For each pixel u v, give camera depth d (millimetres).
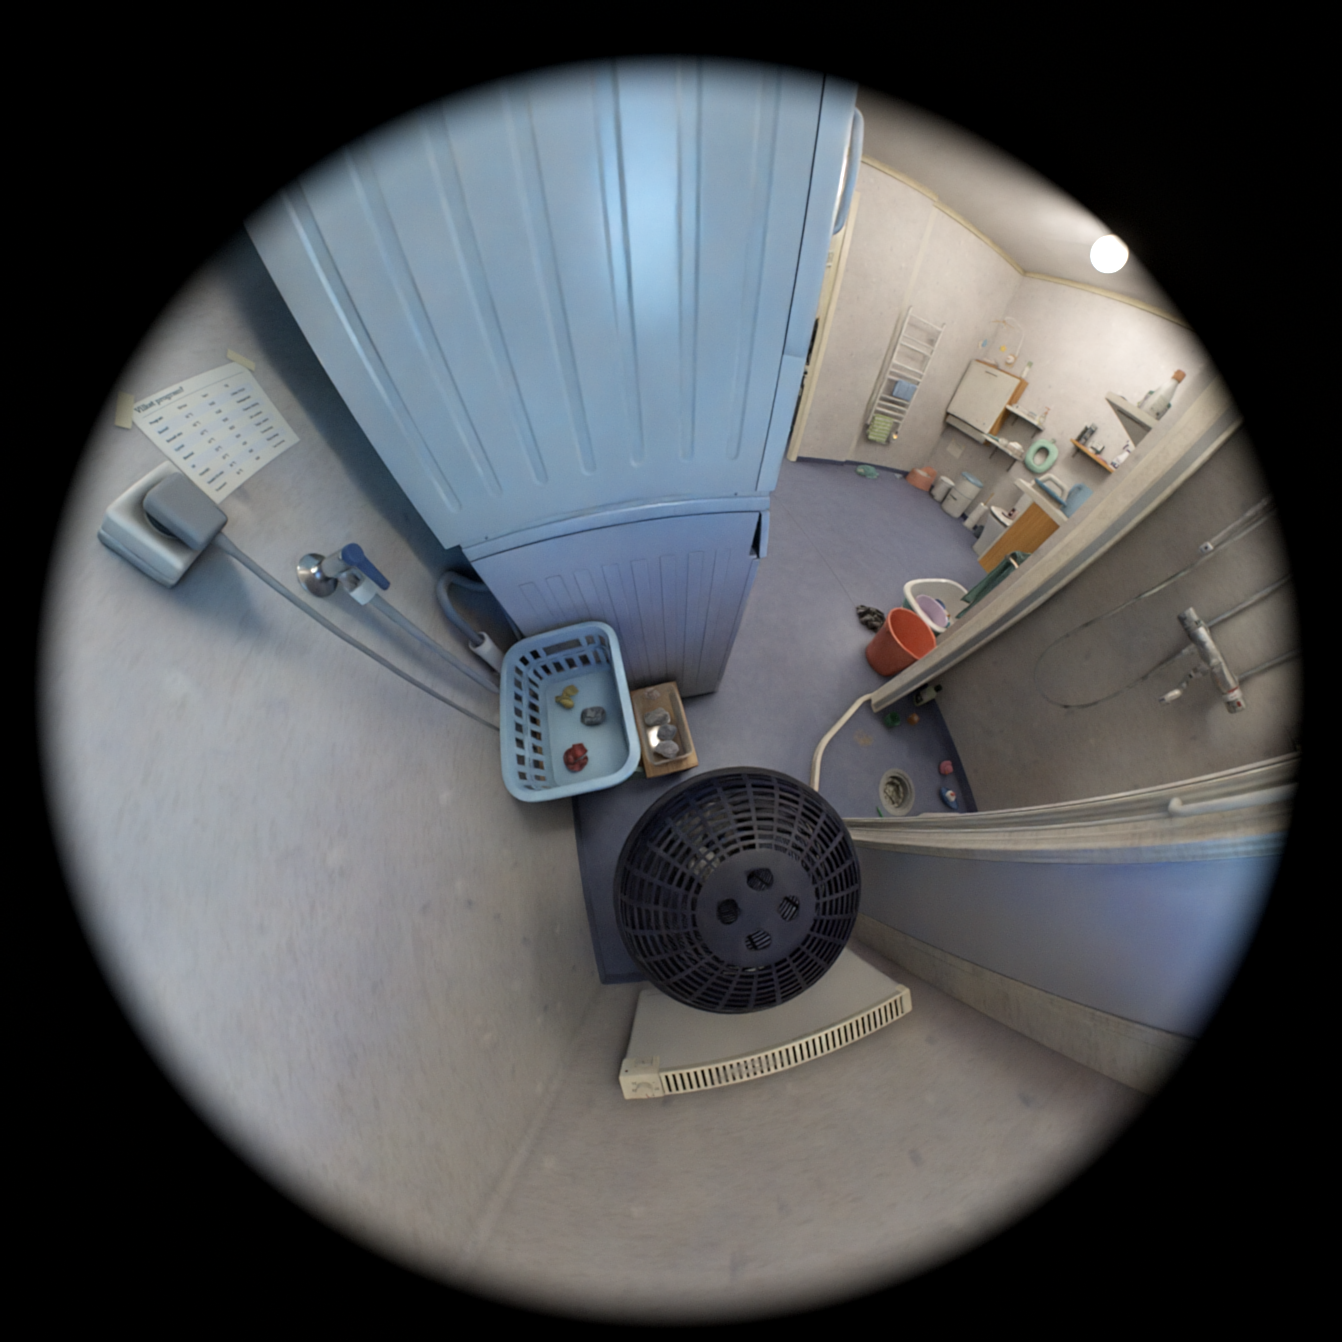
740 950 282
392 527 294
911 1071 165
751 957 277
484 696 543
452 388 173
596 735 629
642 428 277
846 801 969
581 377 207
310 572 167
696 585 573
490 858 429
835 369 1387
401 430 185
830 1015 318
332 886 146
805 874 323
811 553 1565
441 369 151
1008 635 660
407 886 239
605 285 125
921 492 2179
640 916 409
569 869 764
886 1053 220
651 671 890
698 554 496
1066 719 468
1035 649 562
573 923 664
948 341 940
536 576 463
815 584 1445
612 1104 232
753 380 231
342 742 207
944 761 980
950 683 969
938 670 714
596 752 613
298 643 162
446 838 339
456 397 183
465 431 221
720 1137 157
